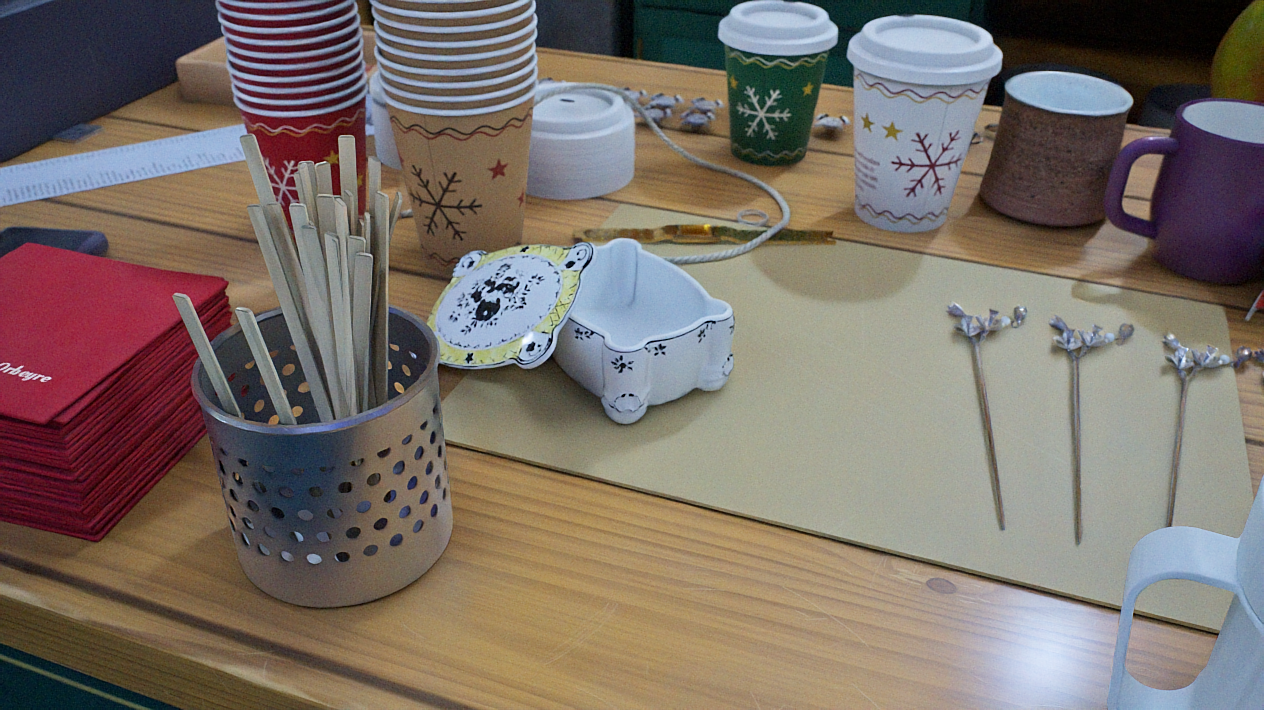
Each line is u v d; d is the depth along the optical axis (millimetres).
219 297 529
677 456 520
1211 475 511
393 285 660
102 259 543
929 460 519
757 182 782
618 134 757
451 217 642
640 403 532
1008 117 723
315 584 431
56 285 520
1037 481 507
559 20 2247
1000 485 504
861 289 656
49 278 526
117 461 474
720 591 450
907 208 714
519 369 581
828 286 658
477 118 604
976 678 413
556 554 468
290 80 633
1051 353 598
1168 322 627
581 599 446
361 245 390
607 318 608
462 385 568
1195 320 629
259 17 614
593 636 429
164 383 500
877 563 465
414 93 598
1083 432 539
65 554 464
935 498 496
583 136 744
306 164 402
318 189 407
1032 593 451
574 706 401
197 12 963
